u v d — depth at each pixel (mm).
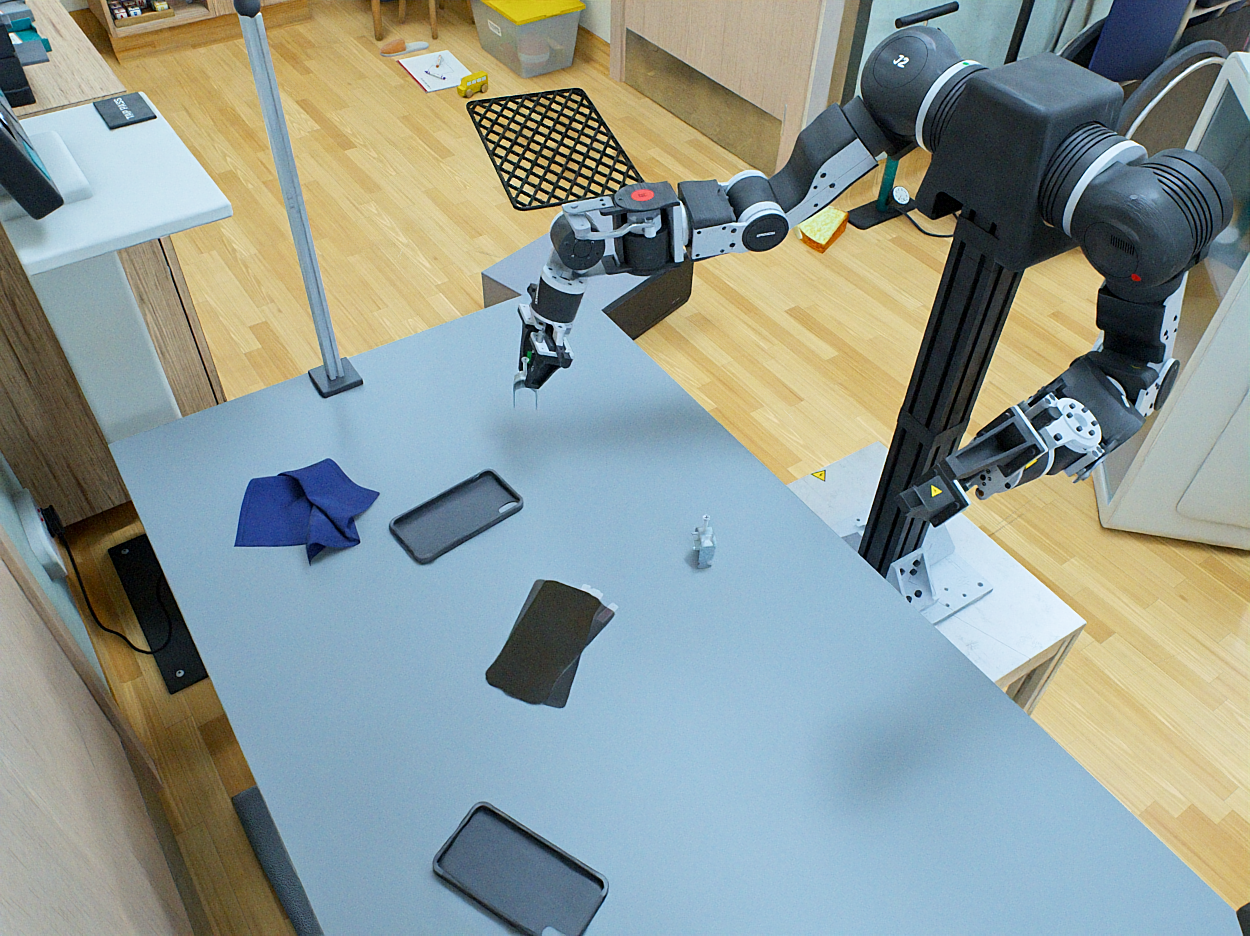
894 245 2996
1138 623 2042
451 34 3988
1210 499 2051
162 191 1381
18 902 668
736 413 2460
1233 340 1792
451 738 1049
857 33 2719
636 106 3589
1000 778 1030
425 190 3157
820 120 1128
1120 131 2643
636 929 918
